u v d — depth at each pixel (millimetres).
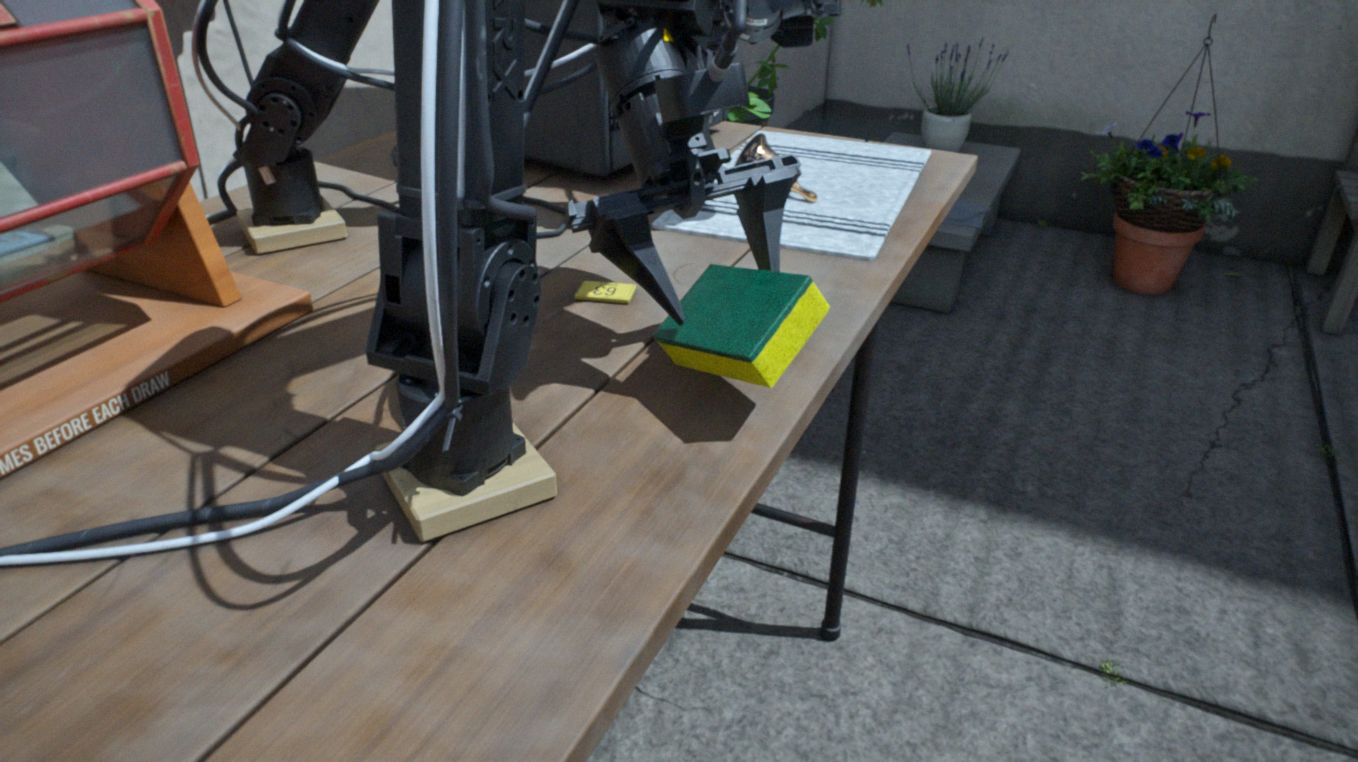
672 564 503
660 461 585
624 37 633
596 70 956
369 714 417
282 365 684
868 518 1712
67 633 456
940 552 1635
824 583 1575
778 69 2662
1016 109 2888
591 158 1007
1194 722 1326
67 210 563
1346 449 1920
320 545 514
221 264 720
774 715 1329
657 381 669
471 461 520
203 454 587
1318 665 1420
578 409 642
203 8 700
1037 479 1819
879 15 2936
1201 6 2565
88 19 549
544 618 468
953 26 2858
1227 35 2569
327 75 810
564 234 908
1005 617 1498
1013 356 2248
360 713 417
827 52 3039
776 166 660
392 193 1003
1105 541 1663
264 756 397
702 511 543
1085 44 2727
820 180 1041
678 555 510
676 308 615
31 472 569
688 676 1389
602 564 503
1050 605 1523
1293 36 2507
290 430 611
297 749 401
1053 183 2940
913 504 1749
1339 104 2531
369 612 471
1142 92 2720
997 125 2933
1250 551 1643
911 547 1644
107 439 600
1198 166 2364
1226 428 1981
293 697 424
